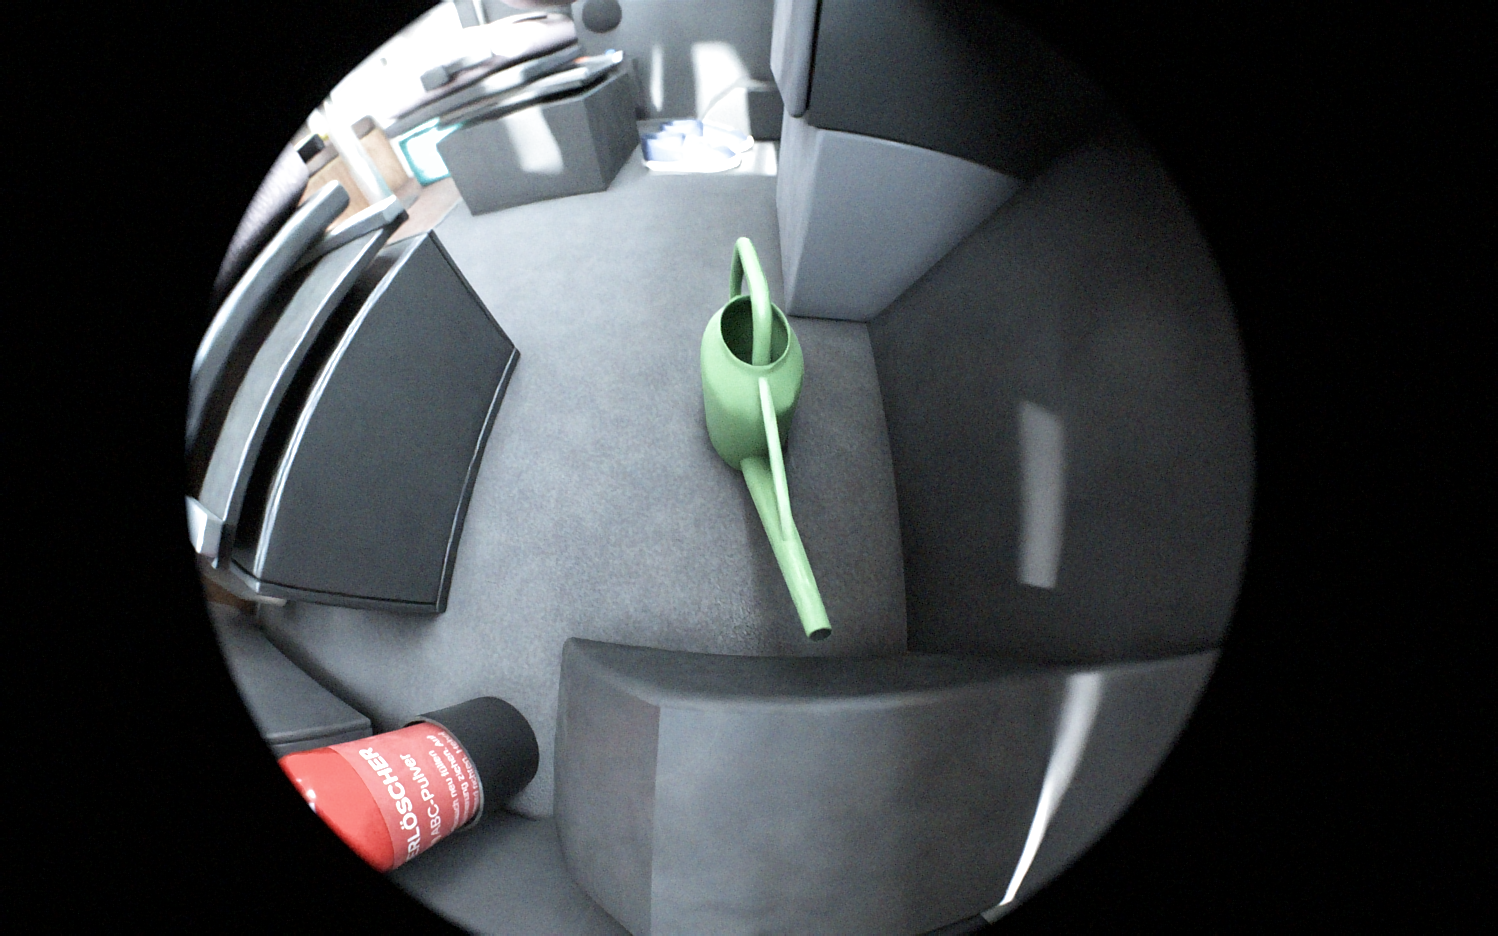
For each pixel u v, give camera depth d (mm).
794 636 343
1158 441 144
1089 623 170
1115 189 151
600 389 473
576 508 404
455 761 188
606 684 215
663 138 729
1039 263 246
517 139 564
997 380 293
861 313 493
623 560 379
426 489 329
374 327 236
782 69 261
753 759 165
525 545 386
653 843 141
